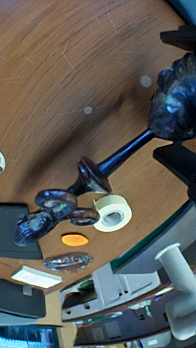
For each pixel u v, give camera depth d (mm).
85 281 1550
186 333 227
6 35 74
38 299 319
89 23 89
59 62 109
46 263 257
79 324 1225
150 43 111
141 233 279
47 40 92
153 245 509
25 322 238
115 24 94
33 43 90
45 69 110
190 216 473
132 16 88
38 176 168
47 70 111
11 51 87
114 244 277
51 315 1296
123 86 136
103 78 128
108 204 192
